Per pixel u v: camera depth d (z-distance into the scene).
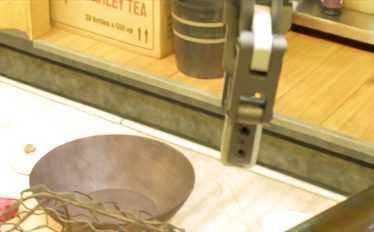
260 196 0.994
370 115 2.167
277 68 0.471
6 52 2.804
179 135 2.439
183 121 2.431
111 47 2.589
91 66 2.537
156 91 2.411
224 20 0.515
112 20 2.563
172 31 2.503
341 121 2.147
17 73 2.807
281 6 0.486
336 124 2.135
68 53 2.576
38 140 1.128
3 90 1.257
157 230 0.643
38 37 2.674
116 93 2.558
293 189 1.003
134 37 2.529
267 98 0.484
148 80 2.414
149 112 2.501
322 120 2.156
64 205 0.669
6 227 0.961
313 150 2.183
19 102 1.222
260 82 0.479
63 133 1.142
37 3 2.630
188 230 0.944
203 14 2.281
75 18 2.660
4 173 1.061
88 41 2.633
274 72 0.473
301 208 0.969
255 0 0.485
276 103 2.245
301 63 2.448
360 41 2.568
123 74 2.466
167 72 2.429
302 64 2.442
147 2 2.449
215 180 1.029
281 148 2.246
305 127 2.134
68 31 2.699
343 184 2.159
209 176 1.037
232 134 0.523
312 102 2.242
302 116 2.179
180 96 2.362
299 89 2.309
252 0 0.484
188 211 0.975
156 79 2.394
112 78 2.500
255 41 0.465
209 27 2.298
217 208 0.978
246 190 1.007
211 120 2.365
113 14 2.552
